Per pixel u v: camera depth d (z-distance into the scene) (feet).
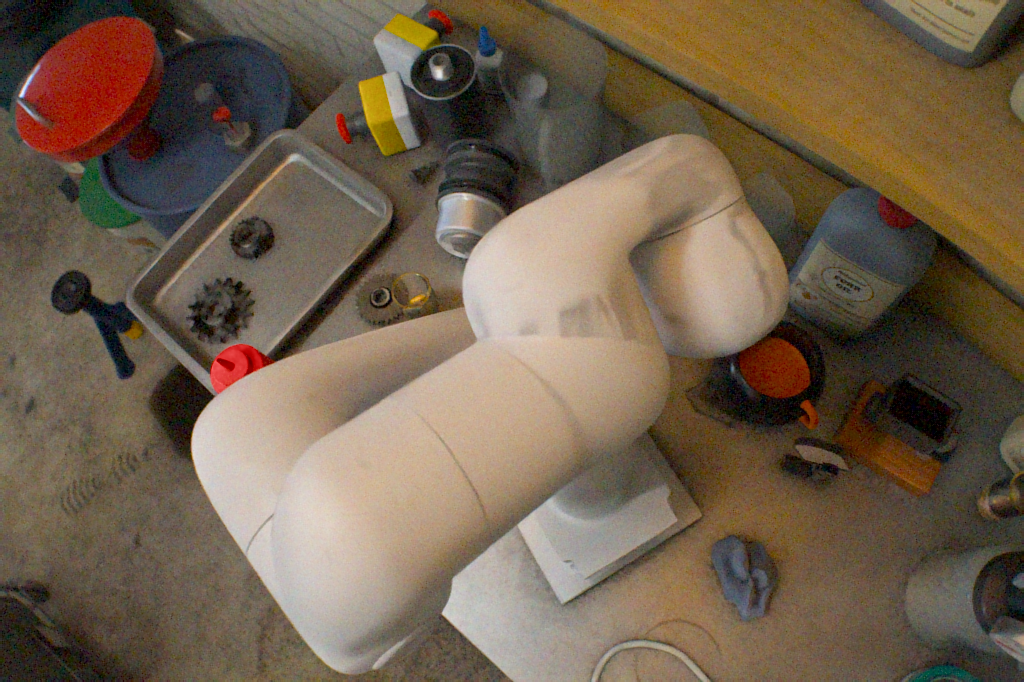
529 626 2.327
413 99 3.087
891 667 2.133
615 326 0.991
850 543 2.285
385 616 0.856
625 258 1.023
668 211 1.069
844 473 2.361
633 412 1.026
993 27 1.146
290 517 0.831
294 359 1.270
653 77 2.621
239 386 1.198
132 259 6.477
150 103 3.331
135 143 3.670
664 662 2.240
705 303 1.140
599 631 2.296
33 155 7.147
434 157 2.975
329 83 5.774
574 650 2.286
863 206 1.962
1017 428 2.198
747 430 2.448
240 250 2.873
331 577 0.809
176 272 2.921
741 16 1.353
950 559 2.217
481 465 0.877
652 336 1.048
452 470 0.859
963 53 1.222
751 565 2.231
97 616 5.406
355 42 4.634
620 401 1.002
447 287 2.771
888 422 2.071
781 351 2.481
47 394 6.135
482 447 0.883
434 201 2.905
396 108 2.785
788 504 2.352
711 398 2.496
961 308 2.335
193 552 5.496
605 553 2.088
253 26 5.933
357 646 0.965
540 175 2.884
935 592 2.190
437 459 0.858
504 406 0.915
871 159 1.219
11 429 6.071
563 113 2.968
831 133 1.245
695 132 2.651
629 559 2.307
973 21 1.148
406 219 2.894
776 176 2.522
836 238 2.042
